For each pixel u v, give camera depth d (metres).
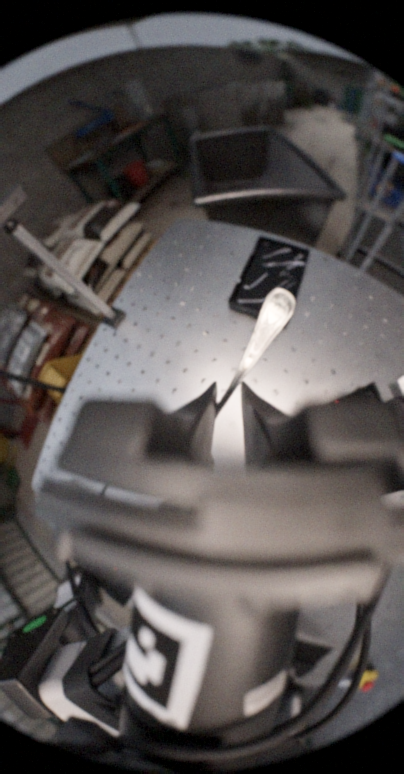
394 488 0.082
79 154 1.014
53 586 1.193
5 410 1.604
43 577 1.239
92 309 1.257
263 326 0.125
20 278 1.364
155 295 0.503
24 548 1.361
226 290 0.449
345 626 0.208
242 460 0.382
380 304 0.333
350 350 0.345
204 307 0.455
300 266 0.391
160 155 1.627
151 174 1.564
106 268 1.128
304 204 0.602
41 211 1.157
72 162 1.029
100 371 0.505
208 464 0.114
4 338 1.134
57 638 0.061
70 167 1.001
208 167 1.154
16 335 1.154
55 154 0.848
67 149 0.890
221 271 0.463
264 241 0.426
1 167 0.579
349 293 0.362
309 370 0.365
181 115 1.224
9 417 1.660
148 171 1.549
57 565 1.218
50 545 1.270
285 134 1.560
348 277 0.367
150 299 0.505
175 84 0.854
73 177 1.129
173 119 1.306
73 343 1.227
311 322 0.379
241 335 0.418
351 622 0.206
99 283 1.138
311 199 0.566
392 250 0.757
